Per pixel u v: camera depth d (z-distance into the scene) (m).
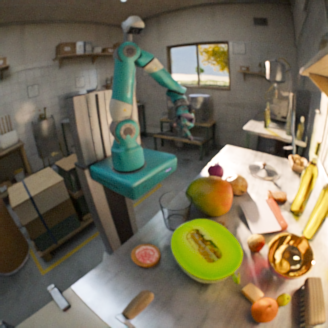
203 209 0.498
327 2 0.315
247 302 0.262
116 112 0.580
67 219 1.315
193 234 0.395
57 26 1.980
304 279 0.246
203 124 2.842
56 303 0.242
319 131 0.833
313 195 0.552
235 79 2.548
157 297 0.303
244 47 2.171
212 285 0.321
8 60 1.544
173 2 2.069
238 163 0.857
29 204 0.993
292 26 1.491
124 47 0.483
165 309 0.275
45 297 0.829
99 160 0.785
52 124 2.256
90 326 0.212
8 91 1.765
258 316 0.204
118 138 0.612
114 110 0.578
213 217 0.531
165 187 2.248
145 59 0.543
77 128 0.660
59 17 1.814
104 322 0.227
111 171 0.688
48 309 0.222
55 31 2.004
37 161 2.603
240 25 1.995
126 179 0.629
